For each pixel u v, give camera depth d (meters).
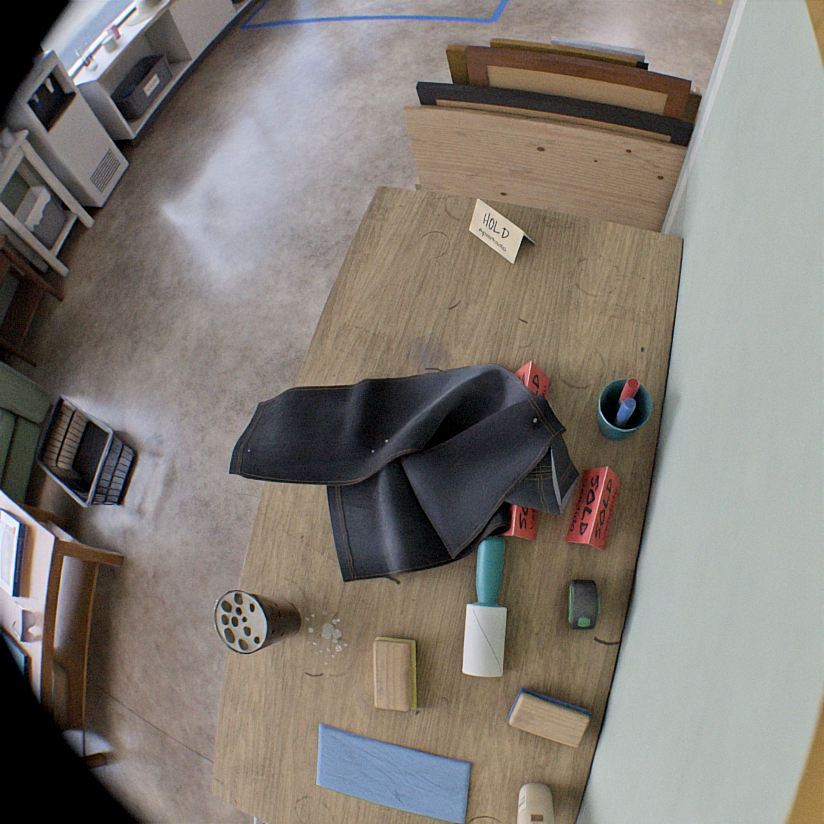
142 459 1.645
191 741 1.273
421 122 1.225
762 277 0.460
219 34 2.548
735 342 0.516
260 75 2.421
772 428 0.370
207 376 1.780
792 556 0.285
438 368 0.870
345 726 0.656
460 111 1.178
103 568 1.469
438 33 2.529
